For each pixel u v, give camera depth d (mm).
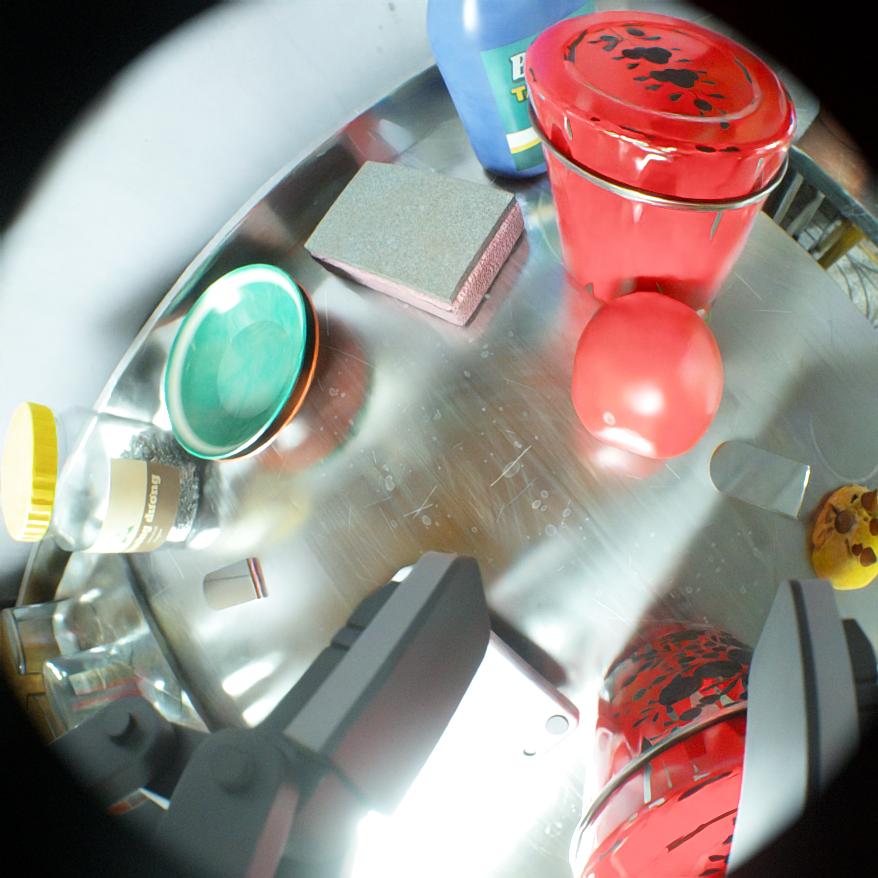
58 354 208
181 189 199
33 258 149
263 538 241
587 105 91
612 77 91
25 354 184
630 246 139
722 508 178
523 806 180
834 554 143
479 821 184
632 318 139
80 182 142
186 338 240
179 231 221
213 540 253
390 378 232
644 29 91
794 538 164
